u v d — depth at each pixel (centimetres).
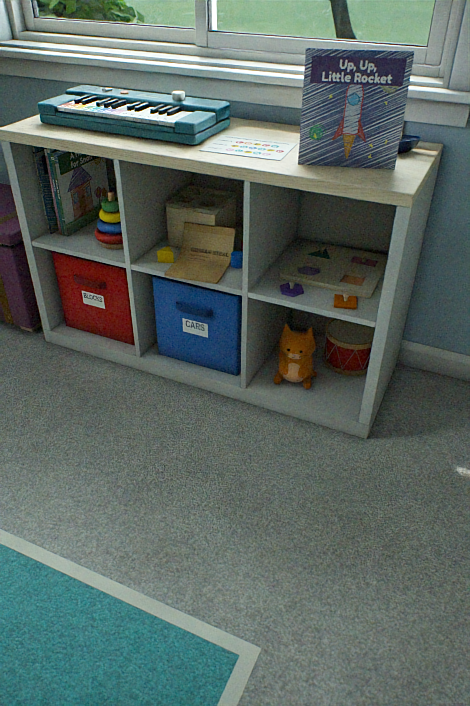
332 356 170.0
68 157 163.8
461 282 161.9
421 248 161.5
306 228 170.0
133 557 125.6
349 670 106.7
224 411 164.3
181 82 163.9
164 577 121.8
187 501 138.1
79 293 179.0
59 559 124.8
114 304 175.0
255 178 128.0
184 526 132.3
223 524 132.8
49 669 106.0
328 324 171.9
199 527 132.1
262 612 115.7
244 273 143.4
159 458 149.4
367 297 144.2
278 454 150.8
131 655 108.1
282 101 154.8
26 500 138.0
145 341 176.6
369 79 117.5
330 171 126.0
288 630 112.7
